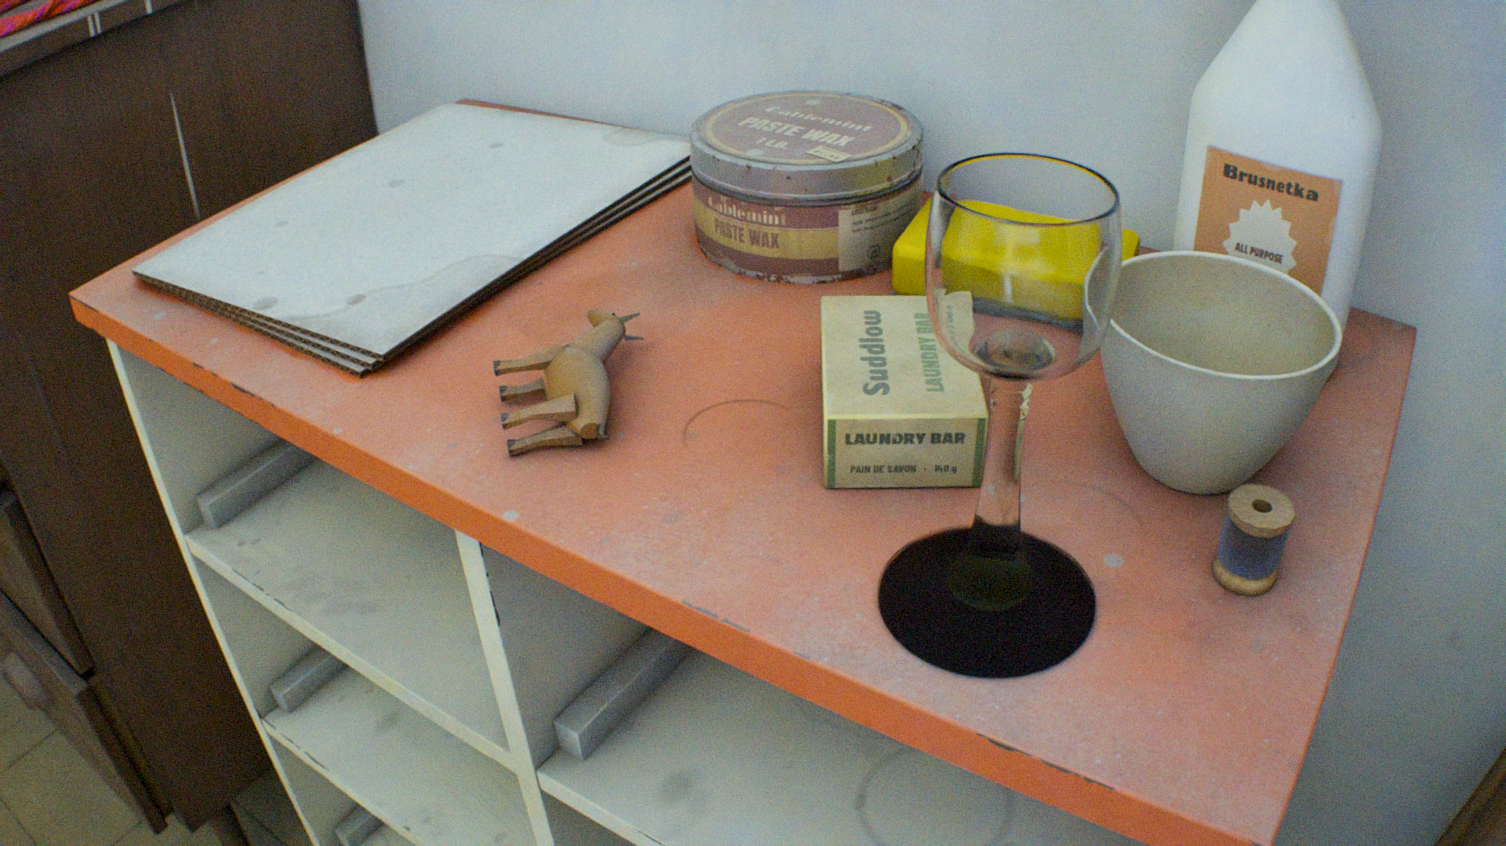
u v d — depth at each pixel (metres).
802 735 0.600
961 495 0.451
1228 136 0.469
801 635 0.391
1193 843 0.320
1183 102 0.578
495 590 0.517
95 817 1.168
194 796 0.994
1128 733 0.346
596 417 0.475
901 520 0.440
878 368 0.464
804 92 0.662
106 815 1.173
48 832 1.142
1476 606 0.601
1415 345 0.560
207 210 0.854
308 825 0.937
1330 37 0.429
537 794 0.597
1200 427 0.404
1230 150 0.471
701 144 0.596
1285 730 0.340
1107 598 0.398
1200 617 0.387
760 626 0.396
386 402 0.522
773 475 0.466
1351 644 0.669
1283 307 0.448
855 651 0.384
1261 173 0.466
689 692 0.629
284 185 0.727
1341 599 0.388
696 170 0.606
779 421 0.497
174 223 0.830
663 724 0.610
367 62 0.948
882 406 0.441
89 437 0.814
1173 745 0.340
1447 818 0.676
